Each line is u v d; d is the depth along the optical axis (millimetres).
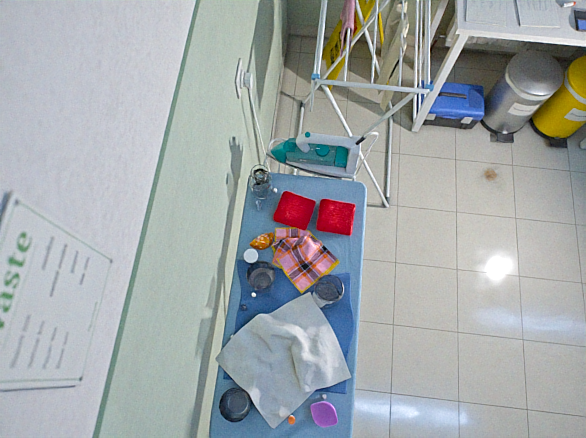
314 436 1128
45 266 400
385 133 2421
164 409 859
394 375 2005
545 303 2114
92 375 532
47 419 442
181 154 792
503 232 2233
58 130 408
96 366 540
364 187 1359
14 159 352
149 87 613
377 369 2013
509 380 1999
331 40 2447
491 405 1964
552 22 1667
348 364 1187
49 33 379
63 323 442
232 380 1173
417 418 1946
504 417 1948
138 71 571
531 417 1948
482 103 2300
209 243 1105
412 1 2326
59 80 401
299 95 2501
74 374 475
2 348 353
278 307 1235
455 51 1813
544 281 2150
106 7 472
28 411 408
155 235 701
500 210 2272
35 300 391
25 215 364
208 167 1008
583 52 2515
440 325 2079
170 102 706
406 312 2099
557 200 2291
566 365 2021
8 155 345
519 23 1670
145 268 672
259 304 1239
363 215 1329
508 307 2108
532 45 2392
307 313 1217
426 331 2070
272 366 1175
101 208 509
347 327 1218
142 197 631
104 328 551
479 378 2001
